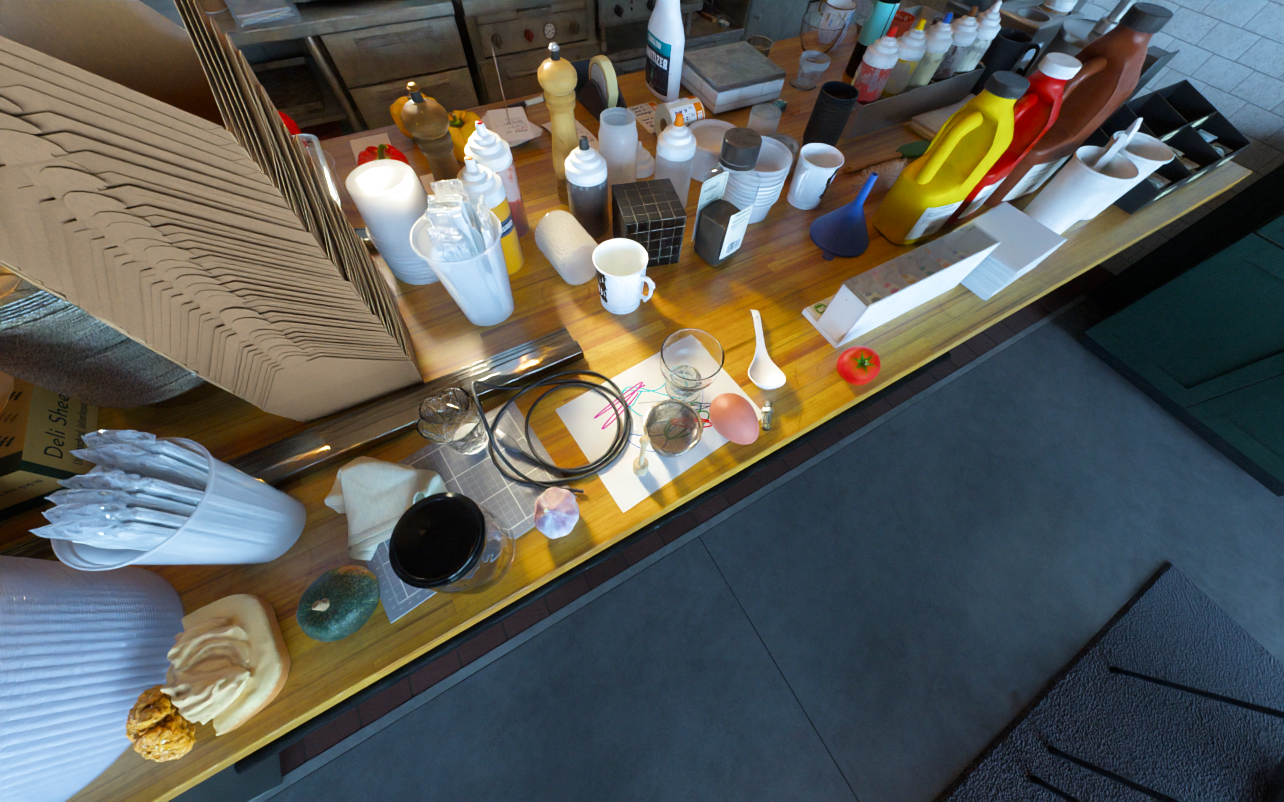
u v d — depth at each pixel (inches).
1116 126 35.22
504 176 24.34
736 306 26.31
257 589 17.26
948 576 58.65
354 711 48.10
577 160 24.33
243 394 17.33
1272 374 61.08
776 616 55.09
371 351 18.33
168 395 19.32
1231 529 64.10
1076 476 67.26
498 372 22.09
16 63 8.04
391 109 30.86
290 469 18.98
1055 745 49.31
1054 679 52.93
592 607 54.56
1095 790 47.43
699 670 51.69
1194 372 68.15
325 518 18.78
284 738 40.07
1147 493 66.39
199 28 10.37
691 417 20.92
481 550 13.97
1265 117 61.56
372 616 16.98
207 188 10.93
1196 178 35.50
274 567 17.70
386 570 17.74
